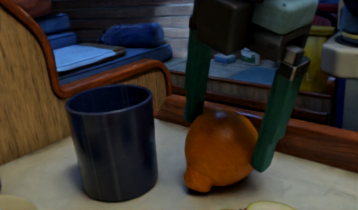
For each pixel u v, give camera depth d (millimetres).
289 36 250
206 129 329
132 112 318
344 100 1217
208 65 339
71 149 454
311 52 1327
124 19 2206
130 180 337
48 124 468
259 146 308
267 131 296
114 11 2216
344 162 362
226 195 340
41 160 434
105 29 2277
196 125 340
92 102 377
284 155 399
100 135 317
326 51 629
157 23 2001
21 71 430
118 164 328
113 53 1800
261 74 1670
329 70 628
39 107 455
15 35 418
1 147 428
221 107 447
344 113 1231
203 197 340
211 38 260
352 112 1216
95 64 1750
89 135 319
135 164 335
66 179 389
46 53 445
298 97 1330
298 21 248
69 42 2032
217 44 258
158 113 520
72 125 327
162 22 2127
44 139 467
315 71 1328
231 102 1505
